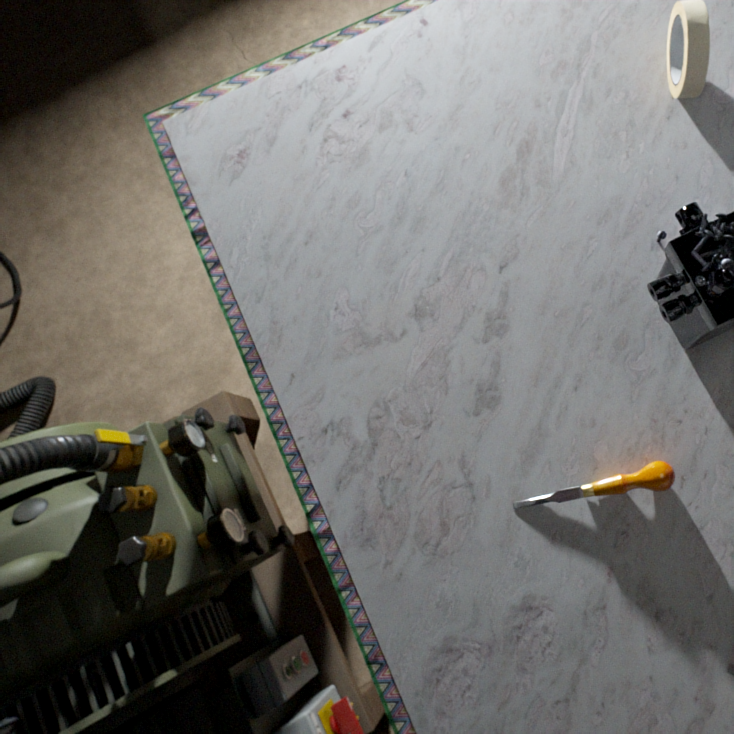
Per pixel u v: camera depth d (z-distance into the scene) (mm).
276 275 788
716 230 606
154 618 963
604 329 765
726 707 661
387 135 835
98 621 900
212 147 834
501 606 689
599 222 800
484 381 751
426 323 770
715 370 750
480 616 687
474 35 871
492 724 661
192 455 1034
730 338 760
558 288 779
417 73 858
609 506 713
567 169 819
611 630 681
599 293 776
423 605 690
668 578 694
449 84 853
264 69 864
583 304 773
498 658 676
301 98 851
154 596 932
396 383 752
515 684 670
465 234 798
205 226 807
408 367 757
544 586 693
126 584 940
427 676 673
